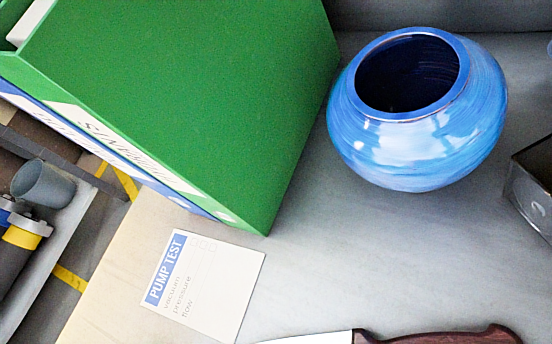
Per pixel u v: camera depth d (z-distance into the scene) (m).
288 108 0.433
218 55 0.319
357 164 0.321
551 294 0.315
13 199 1.944
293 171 0.473
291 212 0.449
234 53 0.336
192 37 0.291
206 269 0.459
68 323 0.513
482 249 0.350
